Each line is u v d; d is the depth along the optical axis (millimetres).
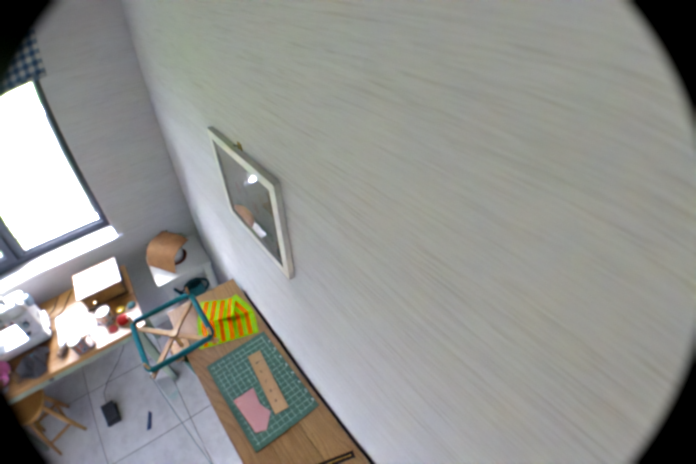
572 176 237
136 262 2174
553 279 287
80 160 1630
